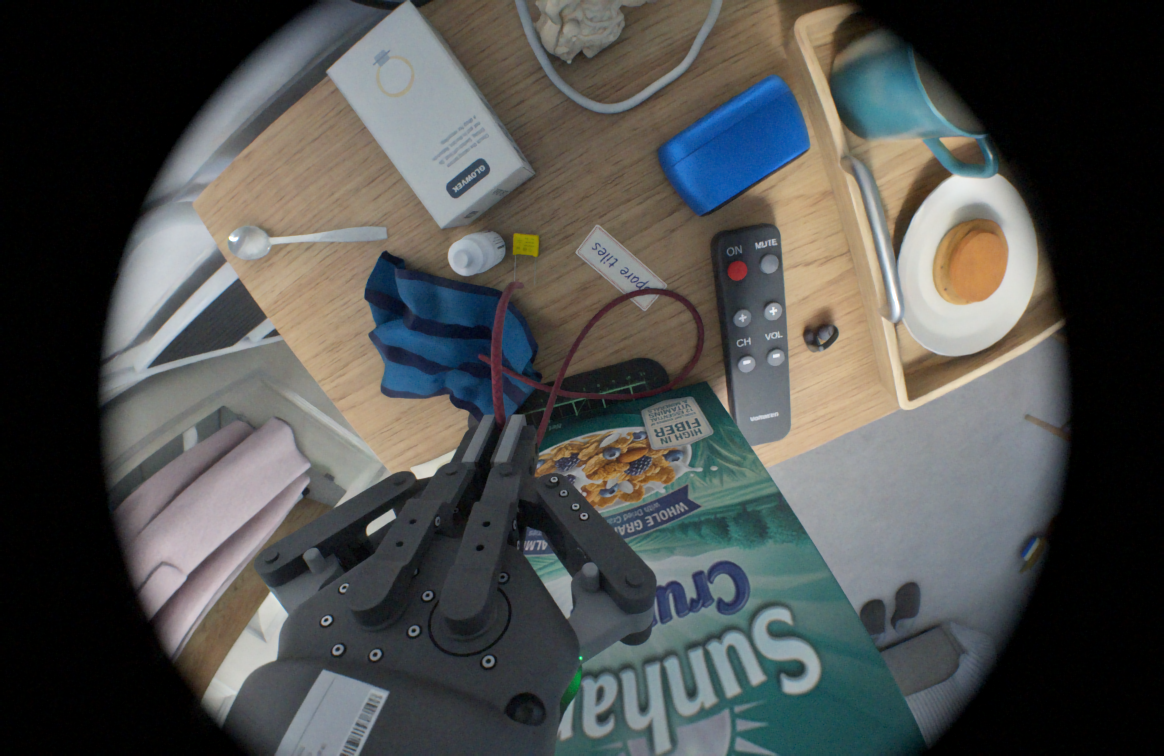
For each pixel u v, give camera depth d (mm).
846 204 271
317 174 283
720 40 248
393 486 151
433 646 100
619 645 163
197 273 503
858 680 123
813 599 155
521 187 290
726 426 279
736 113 237
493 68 256
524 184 289
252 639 586
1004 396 1251
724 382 354
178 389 771
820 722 116
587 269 314
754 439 353
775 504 205
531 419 366
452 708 71
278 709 63
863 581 1613
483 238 263
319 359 345
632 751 126
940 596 1679
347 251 308
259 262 309
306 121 267
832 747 108
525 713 88
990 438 1322
